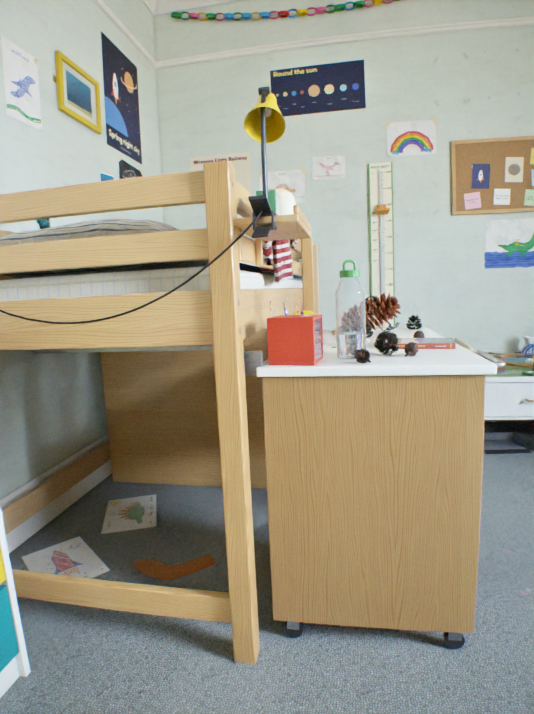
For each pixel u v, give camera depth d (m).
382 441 1.002
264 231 0.879
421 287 2.819
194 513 1.827
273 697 0.953
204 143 2.938
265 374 1.019
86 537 1.661
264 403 1.039
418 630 1.129
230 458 0.981
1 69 1.570
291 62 2.770
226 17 2.778
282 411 1.034
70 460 1.954
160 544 1.601
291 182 2.872
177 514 1.823
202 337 0.971
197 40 2.853
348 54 2.704
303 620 1.099
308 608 1.092
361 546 1.045
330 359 1.094
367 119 2.738
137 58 2.660
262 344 1.948
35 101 1.758
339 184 2.823
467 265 2.752
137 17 2.652
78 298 1.011
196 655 1.082
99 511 1.868
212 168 0.903
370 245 2.829
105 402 2.123
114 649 1.106
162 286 1.029
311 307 2.398
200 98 2.902
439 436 0.978
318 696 0.950
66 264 1.005
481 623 1.135
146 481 2.142
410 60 2.645
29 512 1.615
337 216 2.852
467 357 1.032
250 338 1.954
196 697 0.959
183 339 0.979
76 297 1.013
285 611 1.104
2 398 1.585
